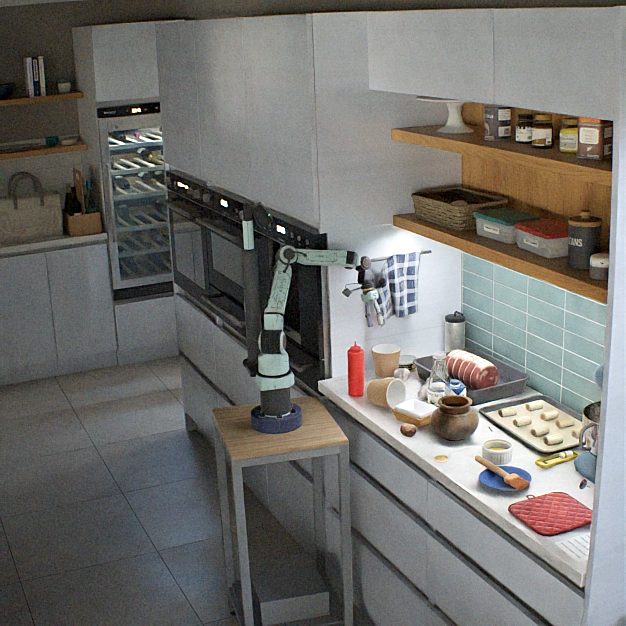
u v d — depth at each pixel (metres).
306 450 3.062
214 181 4.180
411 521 2.962
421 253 3.431
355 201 3.324
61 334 6.078
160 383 6.000
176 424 5.381
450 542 2.850
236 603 3.448
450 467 2.742
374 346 3.433
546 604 2.339
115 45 5.738
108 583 3.830
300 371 3.463
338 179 3.275
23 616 3.598
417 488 2.893
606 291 2.417
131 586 3.808
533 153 2.652
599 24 2.151
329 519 3.579
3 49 6.034
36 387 5.997
